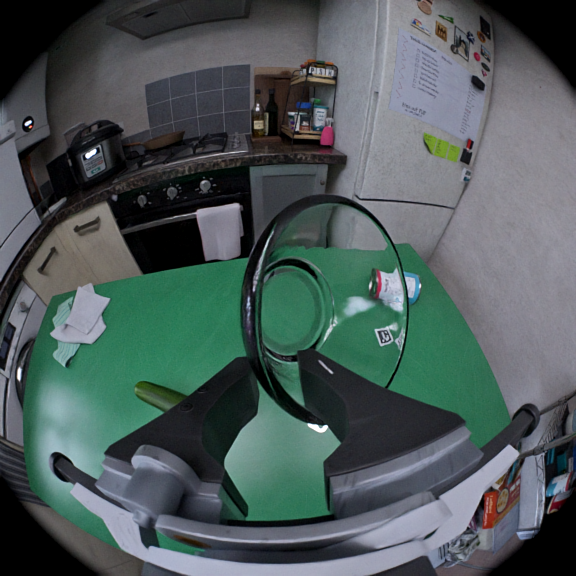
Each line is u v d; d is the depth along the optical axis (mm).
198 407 65
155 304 429
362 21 248
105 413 248
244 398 87
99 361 316
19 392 168
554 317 344
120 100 562
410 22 160
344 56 448
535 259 433
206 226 747
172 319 408
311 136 747
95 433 213
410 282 412
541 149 232
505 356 605
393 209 759
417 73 327
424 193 716
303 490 219
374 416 53
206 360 357
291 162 678
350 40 363
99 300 413
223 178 683
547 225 339
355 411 57
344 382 75
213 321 413
